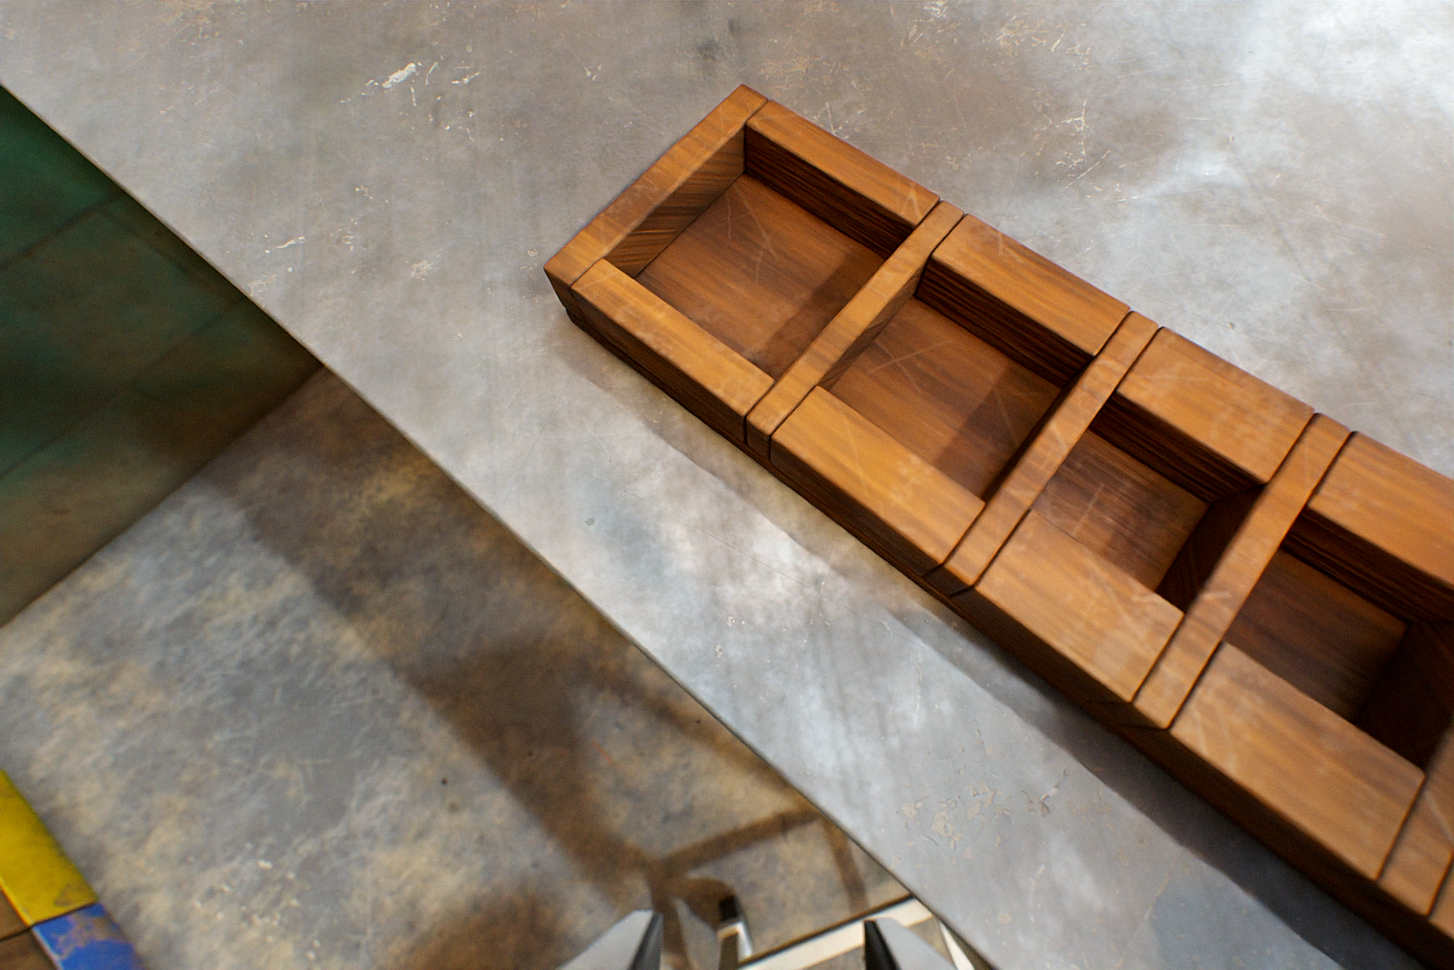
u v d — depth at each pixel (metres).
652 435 0.167
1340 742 0.114
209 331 0.982
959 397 0.158
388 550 1.055
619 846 0.896
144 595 1.046
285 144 0.206
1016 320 0.149
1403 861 0.108
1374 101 0.193
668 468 0.164
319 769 0.946
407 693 0.978
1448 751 0.113
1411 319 0.169
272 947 0.875
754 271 0.173
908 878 0.131
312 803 0.932
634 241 0.162
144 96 0.214
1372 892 0.111
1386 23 0.202
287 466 1.113
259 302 0.186
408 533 1.064
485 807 0.920
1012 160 0.192
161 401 0.994
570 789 0.923
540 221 0.192
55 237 0.787
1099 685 0.120
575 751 0.940
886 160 0.194
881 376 0.161
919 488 0.132
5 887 0.844
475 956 0.860
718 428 0.161
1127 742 0.136
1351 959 0.125
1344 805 0.111
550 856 0.896
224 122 0.209
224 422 1.095
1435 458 0.157
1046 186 0.189
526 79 0.212
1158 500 0.148
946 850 0.133
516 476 0.165
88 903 0.893
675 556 0.156
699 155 0.164
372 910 0.884
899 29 0.212
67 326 0.848
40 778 0.961
